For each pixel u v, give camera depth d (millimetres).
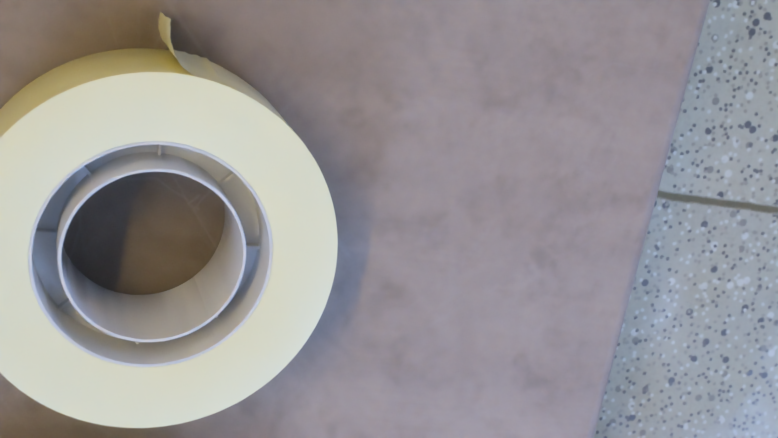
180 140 184
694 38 222
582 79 218
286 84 205
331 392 224
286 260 194
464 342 228
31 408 211
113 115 180
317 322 198
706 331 1158
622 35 218
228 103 184
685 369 1164
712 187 1114
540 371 234
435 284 223
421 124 213
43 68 195
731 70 1085
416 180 216
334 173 212
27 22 192
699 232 1125
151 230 207
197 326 193
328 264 196
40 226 192
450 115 214
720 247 1135
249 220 200
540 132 219
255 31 201
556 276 229
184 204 207
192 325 194
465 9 209
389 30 207
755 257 1147
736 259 1143
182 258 210
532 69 216
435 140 215
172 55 195
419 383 228
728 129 1101
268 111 186
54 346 188
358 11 205
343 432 227
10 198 180
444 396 230
